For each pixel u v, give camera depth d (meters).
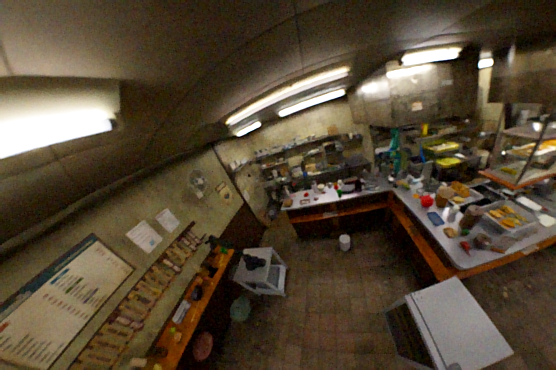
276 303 1.400
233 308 1.034
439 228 0.644
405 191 1.138
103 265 0.448
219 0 0.114
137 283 0.616
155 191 1.006
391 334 0.636
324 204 1.629
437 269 0.600
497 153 0.426
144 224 0.838
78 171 0.251
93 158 0.281
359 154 2.811
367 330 0.784
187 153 1.461
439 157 1.584
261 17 0.188
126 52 0.109
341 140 2.723
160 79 0.234
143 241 0.789
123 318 0.407
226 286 1.497
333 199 1.594
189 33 0.156
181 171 1.344
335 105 2.373
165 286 0.808
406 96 0.762
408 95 0.749
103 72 0.105
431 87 0.637
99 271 0.410
